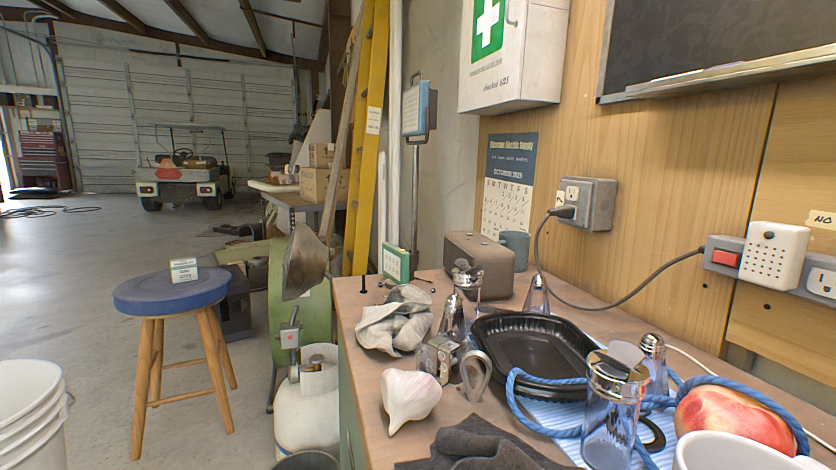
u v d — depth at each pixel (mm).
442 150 1706
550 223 912
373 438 369
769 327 488
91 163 8613
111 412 1628
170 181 6264
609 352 341
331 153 3105
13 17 7807
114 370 1929
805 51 387
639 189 666
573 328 552
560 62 840
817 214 438
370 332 528
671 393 452
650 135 642
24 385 776
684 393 372
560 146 866
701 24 543
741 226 514
